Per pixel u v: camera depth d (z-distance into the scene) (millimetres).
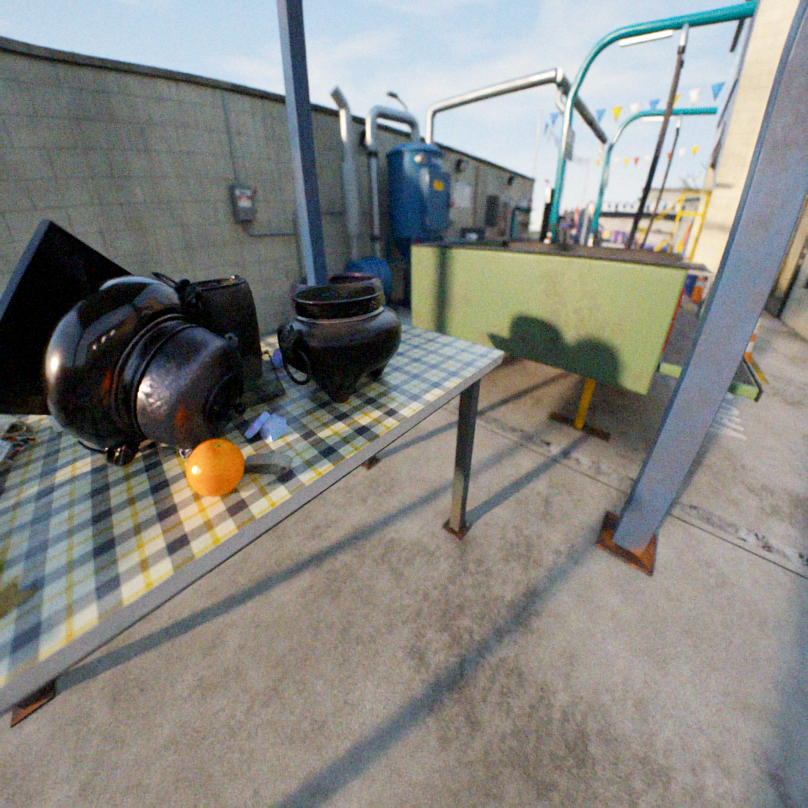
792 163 545
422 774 640
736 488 1388
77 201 2065
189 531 376
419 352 934
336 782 625
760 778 565
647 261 1241
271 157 3115
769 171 576
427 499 1409
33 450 507
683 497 1363
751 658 776
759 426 1854
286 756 661
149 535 367
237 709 736
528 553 1157
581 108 3774
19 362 380
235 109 2712
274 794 599
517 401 2195
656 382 2454
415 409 643
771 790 548
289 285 3731
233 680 794
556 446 1735
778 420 1910
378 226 3967
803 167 534
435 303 2170
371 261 3966
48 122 1793
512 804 587
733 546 1114
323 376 591
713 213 5980
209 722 705
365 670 833
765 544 1103
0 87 1570
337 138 3621
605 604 972
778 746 605
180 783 595
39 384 421
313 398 687
